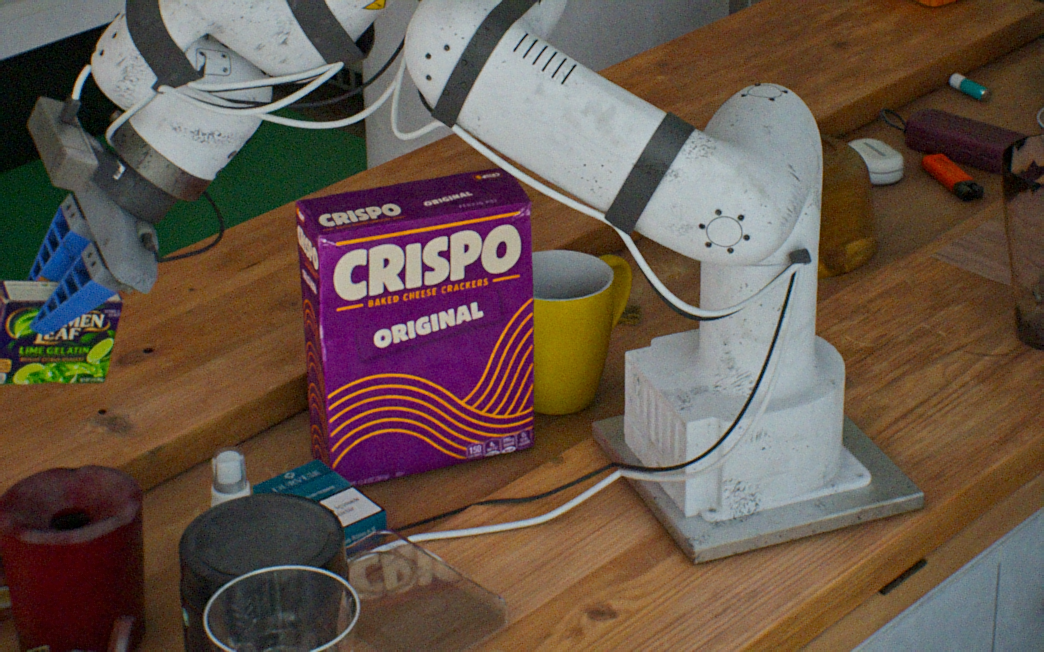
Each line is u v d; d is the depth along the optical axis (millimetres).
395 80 1631
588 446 1703
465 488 1718
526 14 1482
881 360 1816
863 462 1659
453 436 1722
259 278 1943
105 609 1507
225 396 1770
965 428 1725
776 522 1590
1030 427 1727
